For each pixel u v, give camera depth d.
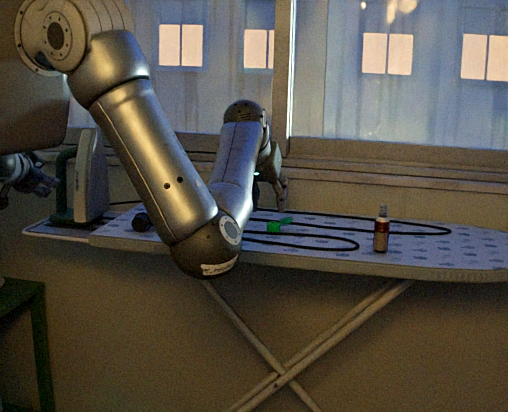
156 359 1.815
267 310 1.701
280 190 1.216
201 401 1.814
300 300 1.674
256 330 1.722
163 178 0.806
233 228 0.839
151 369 1.826
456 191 1.521
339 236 1.363
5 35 0.830
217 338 1.754
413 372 1.649
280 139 1.634
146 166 0.807
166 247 1.292
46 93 0.905
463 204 1.524
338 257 1.227
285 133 1.627
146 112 0.811
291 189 1.612
